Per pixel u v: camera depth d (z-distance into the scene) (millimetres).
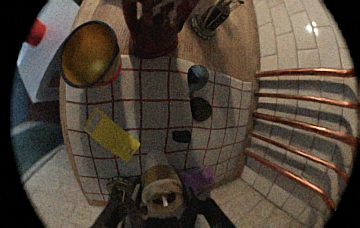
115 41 96
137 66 175
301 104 187
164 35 125
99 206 182
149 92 194
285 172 193
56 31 104
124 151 189
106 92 161
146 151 212
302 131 182
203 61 227
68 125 133
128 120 187
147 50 156
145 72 183
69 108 130
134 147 197
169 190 114
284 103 242
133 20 87
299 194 143
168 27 109
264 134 312
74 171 145
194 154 263
